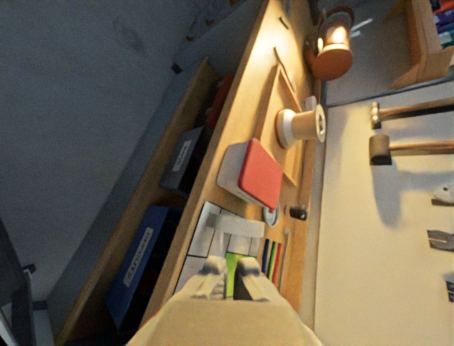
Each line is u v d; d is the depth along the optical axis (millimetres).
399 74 798
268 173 407
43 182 791
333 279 584
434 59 643
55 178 818
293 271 661
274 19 656
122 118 1039
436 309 452
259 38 560
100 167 948
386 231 564
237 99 455
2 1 723
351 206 649
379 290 517
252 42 552
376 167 661
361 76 907
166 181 829
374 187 635
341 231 631
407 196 575
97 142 941
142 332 75
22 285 613
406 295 487
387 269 526
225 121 425
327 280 592
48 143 806
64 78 856
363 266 557
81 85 902
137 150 1043
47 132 805
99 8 980
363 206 628
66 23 874
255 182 362
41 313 709
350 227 621
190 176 1024
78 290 663
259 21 599
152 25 1207
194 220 334
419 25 701
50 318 685
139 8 1146
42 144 793
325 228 665
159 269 858
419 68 679
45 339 601
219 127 429
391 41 903
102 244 730
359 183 668
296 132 590
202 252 342
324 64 848
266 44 597
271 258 550
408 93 720
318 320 562
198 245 335
